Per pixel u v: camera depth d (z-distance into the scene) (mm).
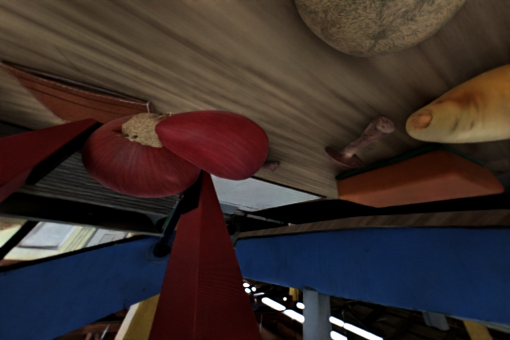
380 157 177
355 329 4672
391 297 268
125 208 207
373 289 290
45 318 501
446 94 95
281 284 432
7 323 467
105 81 129
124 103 140
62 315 519
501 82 74
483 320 200
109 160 50
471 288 217
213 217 69
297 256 437
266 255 524
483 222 225
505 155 150
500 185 139
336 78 104
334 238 387
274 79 110
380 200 194
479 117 80
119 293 600
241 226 749
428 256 260
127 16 87
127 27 92
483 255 223
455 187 141
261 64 102
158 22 88
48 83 129
